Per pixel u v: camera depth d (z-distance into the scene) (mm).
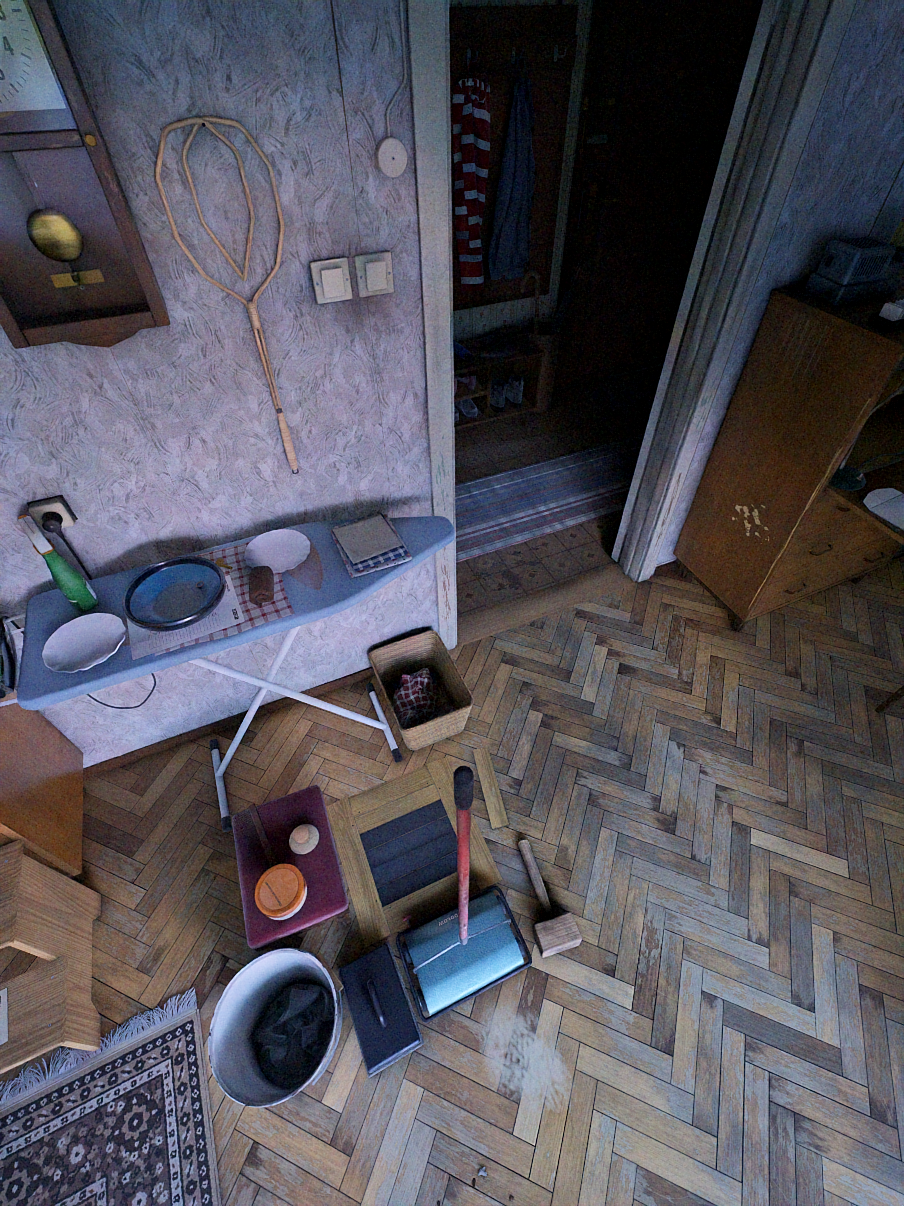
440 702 2039
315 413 1358
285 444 1348
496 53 2381
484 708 2081
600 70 2609
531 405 3373
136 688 1727
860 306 1578
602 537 2731
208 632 1238
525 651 2260
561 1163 1276
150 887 1671
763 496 1938
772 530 1947
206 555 1408
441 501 1702
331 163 1041
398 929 1590
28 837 1377
